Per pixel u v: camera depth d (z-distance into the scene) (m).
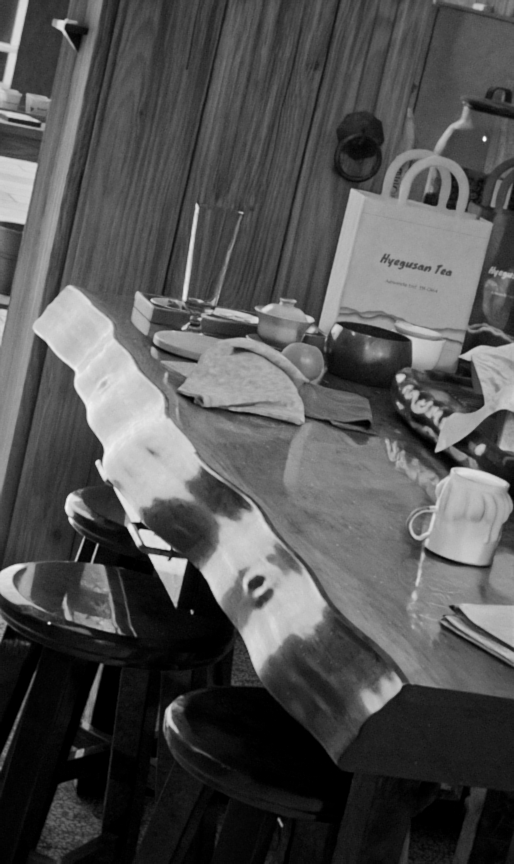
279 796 1.973
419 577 1.955
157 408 2.513
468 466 2.429
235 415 2.514
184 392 2.548
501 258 3.267
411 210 3.150
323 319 3.252
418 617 1.819
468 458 2.432
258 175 3.915
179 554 2.293
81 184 3.912
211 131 3.881
